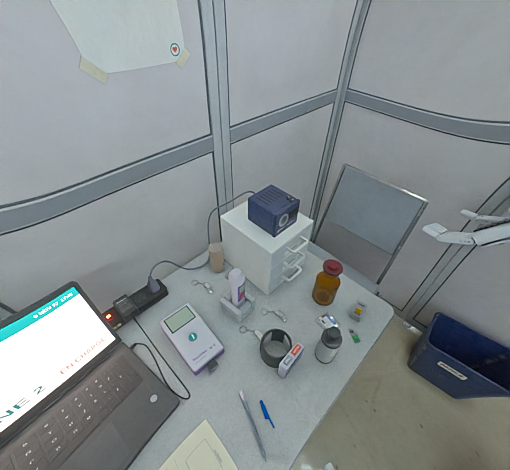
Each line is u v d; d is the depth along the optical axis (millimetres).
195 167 826
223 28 659
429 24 925
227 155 889
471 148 980
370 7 1000
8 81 476
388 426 1250
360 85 1133
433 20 918
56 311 582
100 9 504
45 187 564
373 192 1172
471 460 1228
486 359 1315
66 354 616
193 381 671
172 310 807
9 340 544
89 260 724
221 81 731
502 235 457
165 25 574
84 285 751
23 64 477
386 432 1235
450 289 1296
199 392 654
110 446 571
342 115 1255
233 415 622
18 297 646
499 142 934
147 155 693
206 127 781
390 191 1125
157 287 803
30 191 551
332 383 679
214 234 1062
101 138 592
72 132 548
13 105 487
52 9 477
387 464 1170
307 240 784
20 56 474
